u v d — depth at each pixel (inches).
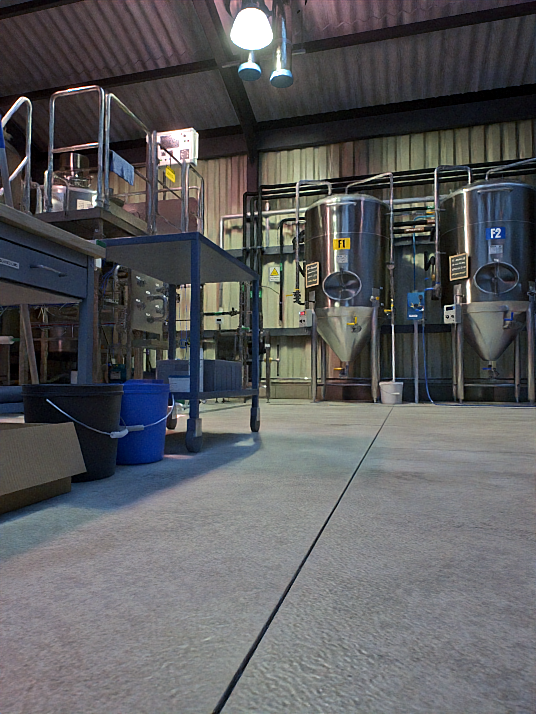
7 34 268.90
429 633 21.80
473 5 232.26
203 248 82.16
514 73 264.86
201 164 320.09
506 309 219.75
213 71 277.34
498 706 16.93
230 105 299.54
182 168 219.03
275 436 98.04
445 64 263.33
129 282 160.39
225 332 261.14
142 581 27.34
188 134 242.24
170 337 112.32
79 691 17.68
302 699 17.27
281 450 78.51
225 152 311.10
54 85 296.05
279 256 305.35
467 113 273.85
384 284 243.04
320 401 261.36
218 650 20.38
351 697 17.38
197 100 298.78
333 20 245.80
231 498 46.57
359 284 240.37
